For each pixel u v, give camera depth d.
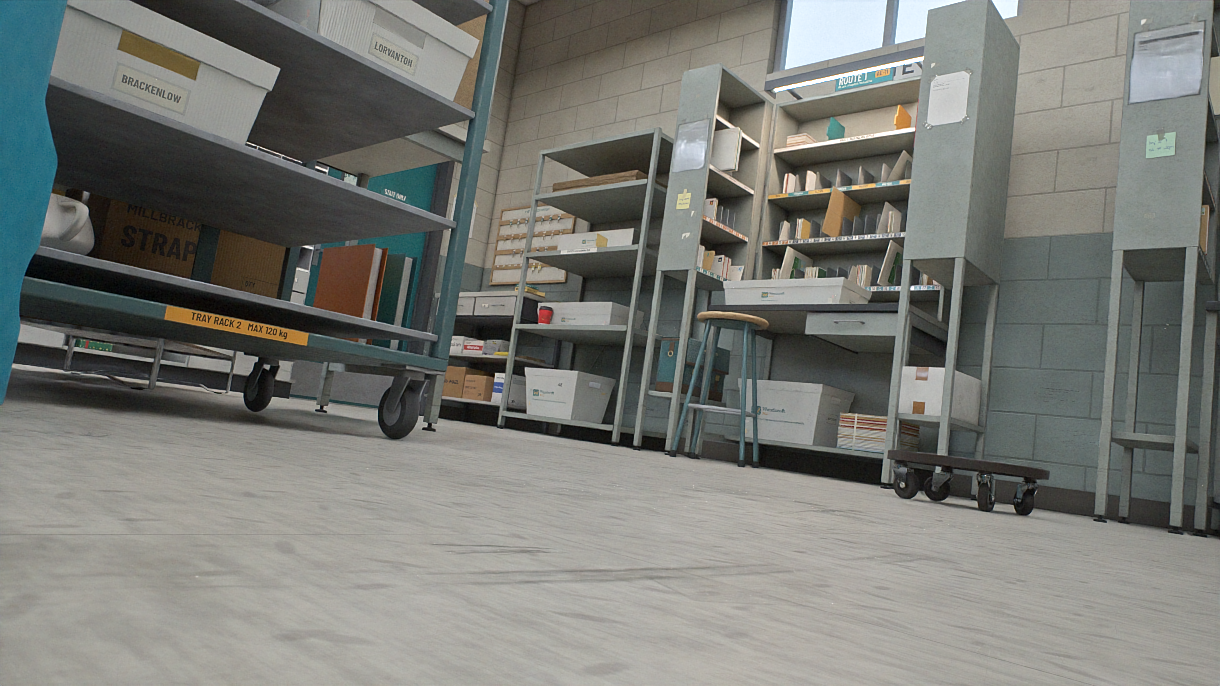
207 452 0.655
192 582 0.237
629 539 0.479
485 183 6.162
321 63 1.274
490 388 5.343
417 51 1.332
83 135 1.144
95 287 1.254
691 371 3.859
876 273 3.881
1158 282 3.202
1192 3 2.627
